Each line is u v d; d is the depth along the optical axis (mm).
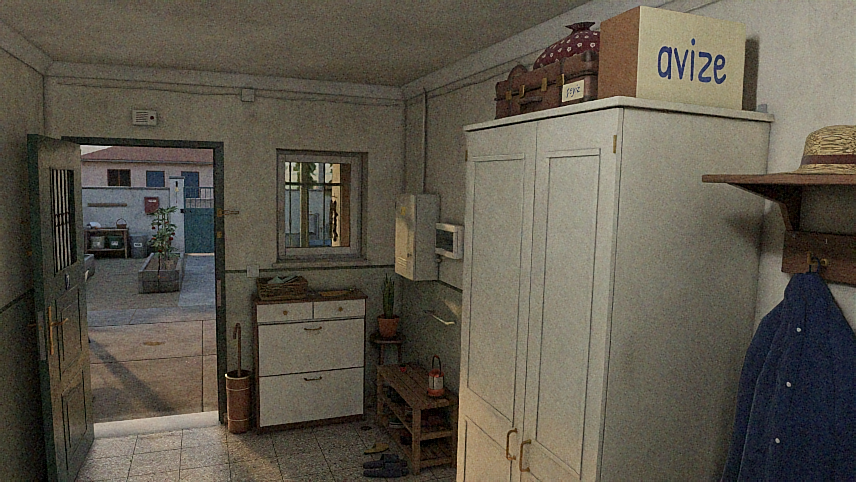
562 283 1570
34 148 2713
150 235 12719
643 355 1457
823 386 1326
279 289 3881
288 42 2928
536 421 1698
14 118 2903
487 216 1978
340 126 4194
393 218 4429
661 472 1532
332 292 4174
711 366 1559
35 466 3105
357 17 2456
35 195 2736
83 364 3540
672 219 1443
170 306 7804
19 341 2927
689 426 1553
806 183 1122
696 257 1490
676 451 1545
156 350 5796
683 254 1471
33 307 3194
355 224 4492
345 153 4422
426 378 3884
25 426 2967
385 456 3546
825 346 1329
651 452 1508
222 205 3939
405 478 3411
